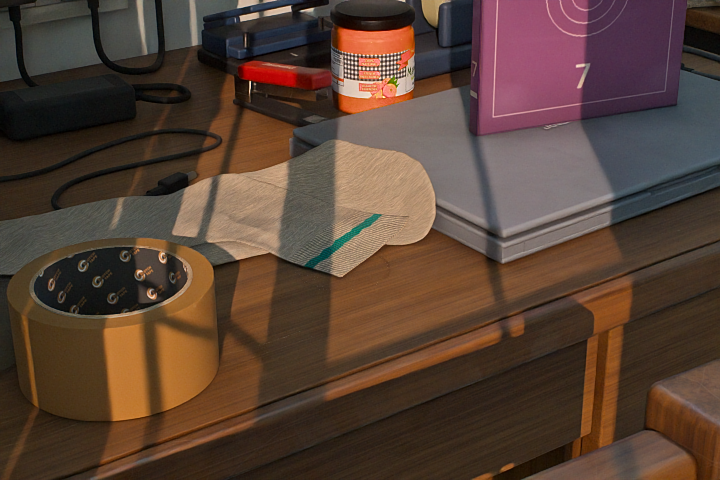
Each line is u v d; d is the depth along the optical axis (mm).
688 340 800
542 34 866
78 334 580
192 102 1024
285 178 850
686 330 795
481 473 727
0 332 679
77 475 561
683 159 836
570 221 769
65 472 563
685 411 369
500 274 738
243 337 673
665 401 375
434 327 681
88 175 874
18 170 892
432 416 687
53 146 935
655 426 380
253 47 1082
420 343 665
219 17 1086
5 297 716
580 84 894
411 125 900
